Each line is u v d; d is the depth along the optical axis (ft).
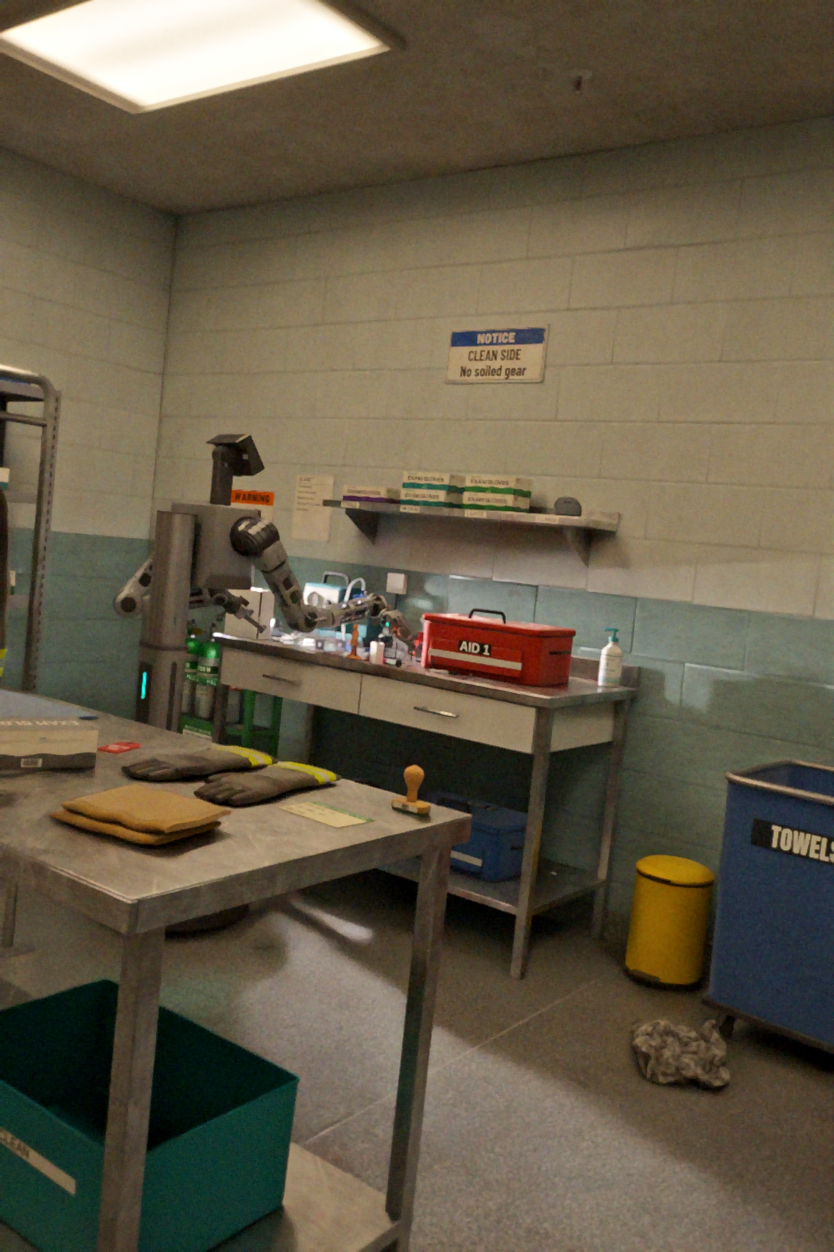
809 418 11.260
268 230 16.034
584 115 11.793
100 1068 6.874
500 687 11.170
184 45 11.024
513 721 11.041
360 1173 7.393
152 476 17.514
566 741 11.498
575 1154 7.907
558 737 11.346
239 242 16.410
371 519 14.613
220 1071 6.224
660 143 12.289
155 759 6.151
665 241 12.241
